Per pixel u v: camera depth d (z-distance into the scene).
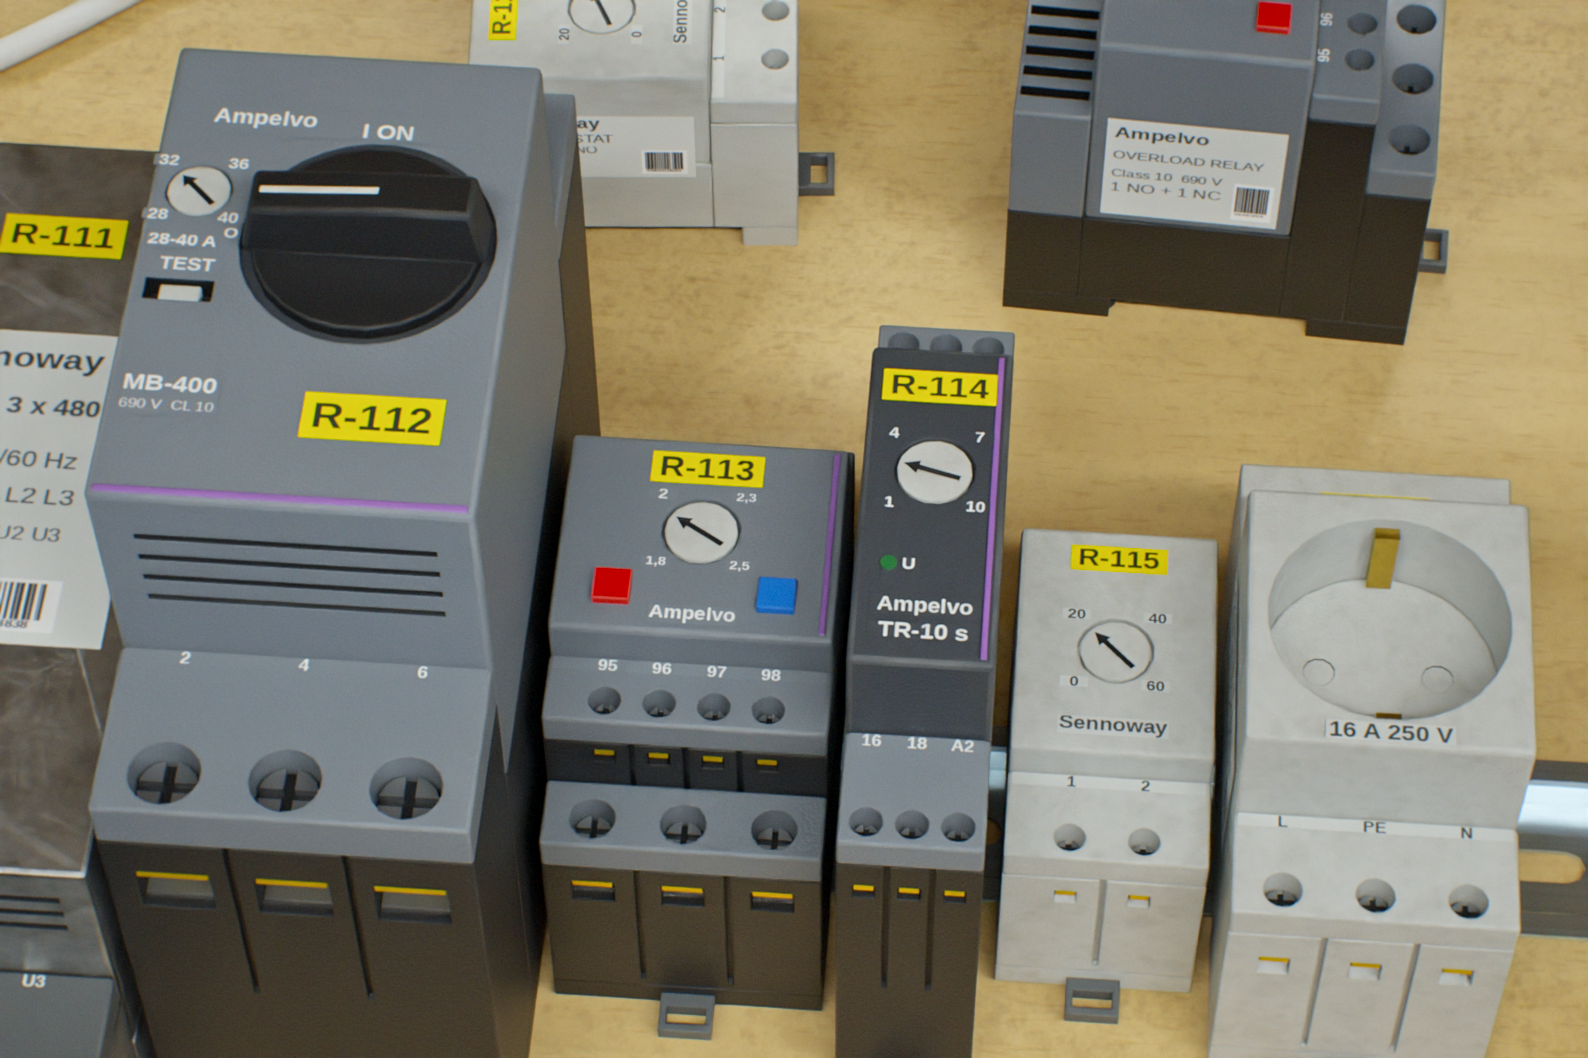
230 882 0.599
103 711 0.617
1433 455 0.753
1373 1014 0.661
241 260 0.595
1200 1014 0.686
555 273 0.648
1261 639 0.641
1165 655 0.667
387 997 0.623
